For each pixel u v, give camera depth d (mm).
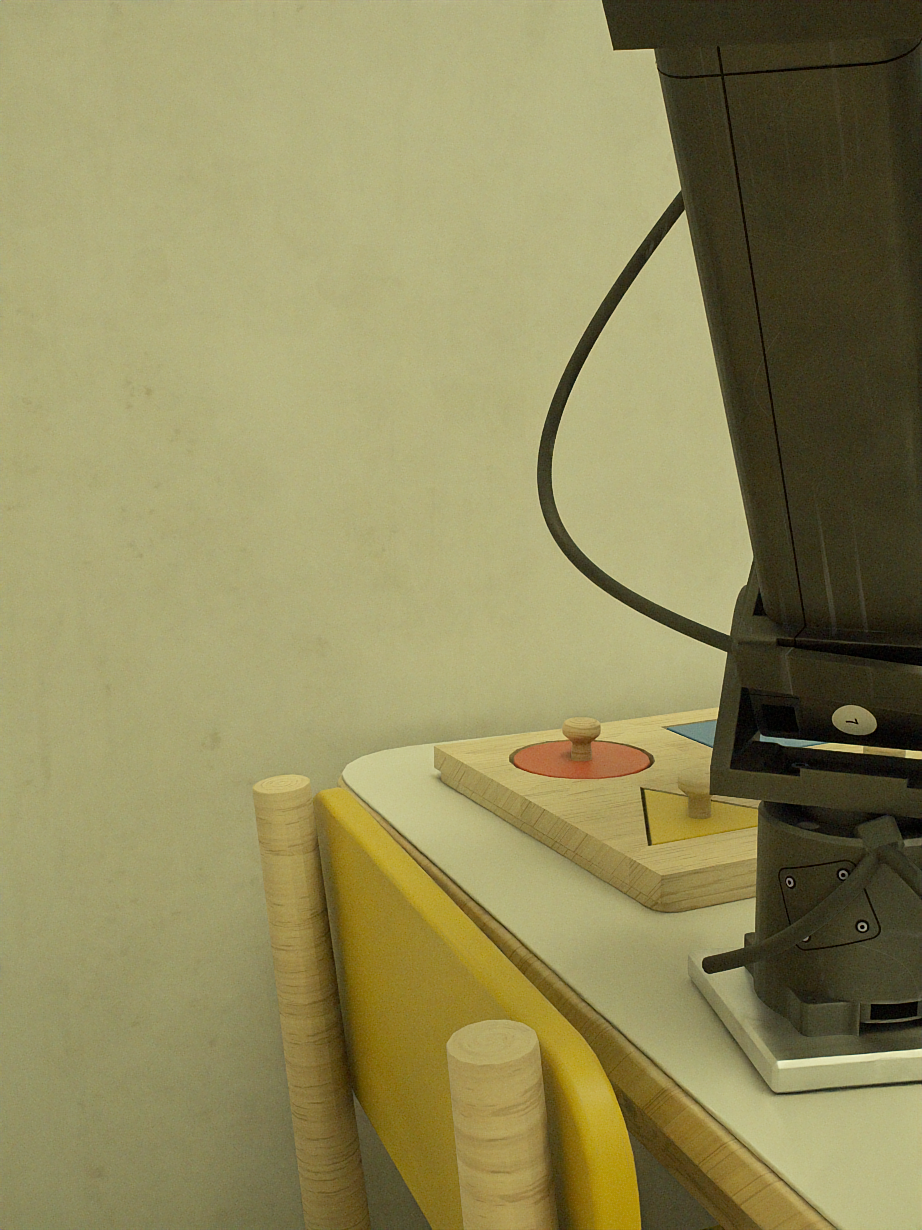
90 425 713
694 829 594
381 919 542
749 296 336
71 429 710
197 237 717
